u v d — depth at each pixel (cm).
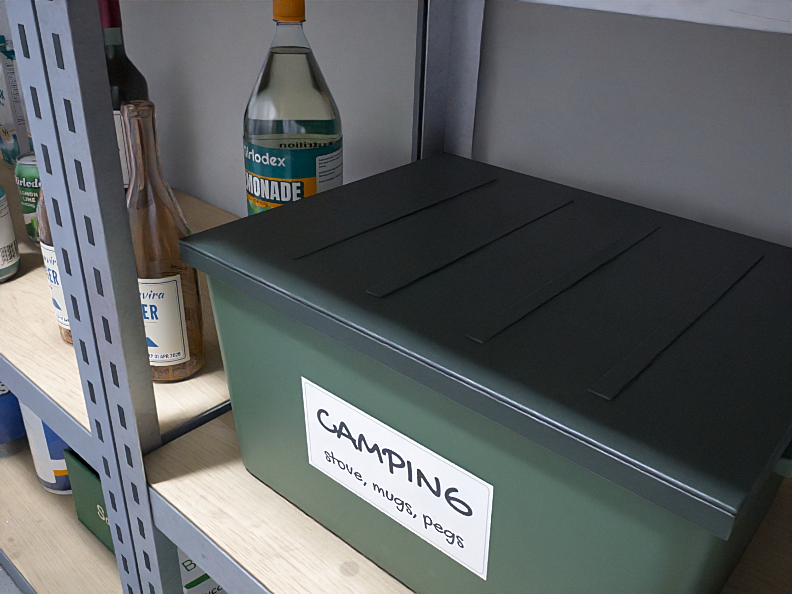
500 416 36.1
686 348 40.2
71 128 45.5
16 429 121.0
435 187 61.9
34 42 45.1
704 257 51.1
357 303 43.4
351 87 86.4
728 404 35.7
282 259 48.3
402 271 47.4
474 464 39.6
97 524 105.0
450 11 71.2
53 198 50.8
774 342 41.1
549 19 66.9
